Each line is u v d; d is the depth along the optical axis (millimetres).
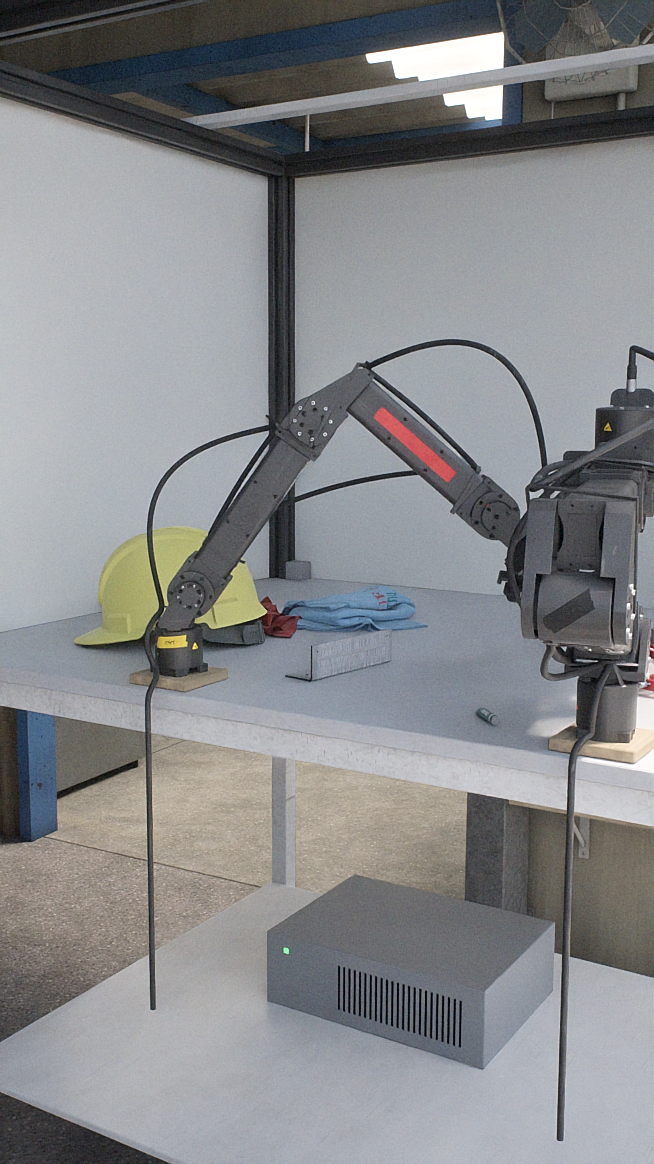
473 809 2557
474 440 2245
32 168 1839
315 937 2003
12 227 1814
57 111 1857
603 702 1200
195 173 2175
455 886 3129
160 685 1485
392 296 2298
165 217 2113
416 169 2239
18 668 1601
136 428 2092
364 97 1932
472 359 2227
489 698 1443
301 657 1679
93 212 1959
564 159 2090
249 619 1727
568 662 1192
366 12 2617
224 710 1421
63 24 1451
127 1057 1871
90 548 2017
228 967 2172
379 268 2305
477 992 1827
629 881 2573
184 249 2165
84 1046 1903
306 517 2464
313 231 2371
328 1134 1675
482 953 1947
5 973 2640
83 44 2998
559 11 2201
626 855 2569
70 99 1854
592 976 2144
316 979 1986
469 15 2499
